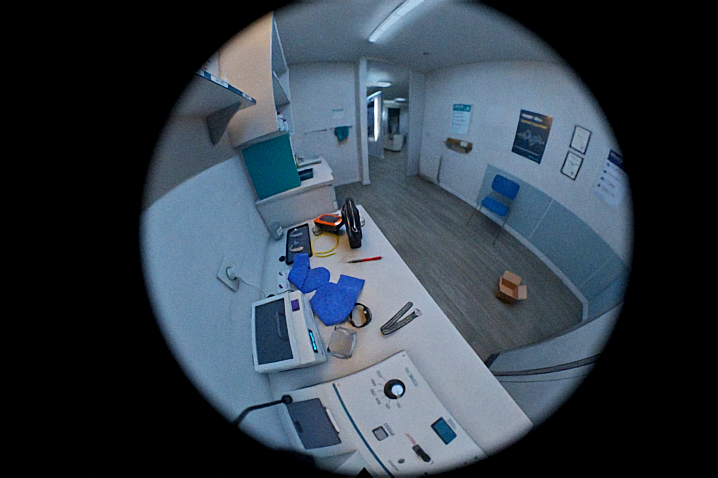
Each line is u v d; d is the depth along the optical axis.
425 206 2.295
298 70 1.110
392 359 0.247
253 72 0.172
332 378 0.225
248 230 0.428
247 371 0.132
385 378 0.206
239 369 0.115
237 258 0.311
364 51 1.086
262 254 0.503
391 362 0.240
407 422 0.118
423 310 0.390
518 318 0.836
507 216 1.616
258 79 0.207
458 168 2.379
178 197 0.091
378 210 2.174
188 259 0.112
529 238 1.490
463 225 1.925
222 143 0.245
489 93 1.152
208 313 0.122
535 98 0.654
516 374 0.284
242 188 0.415
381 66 2.263
